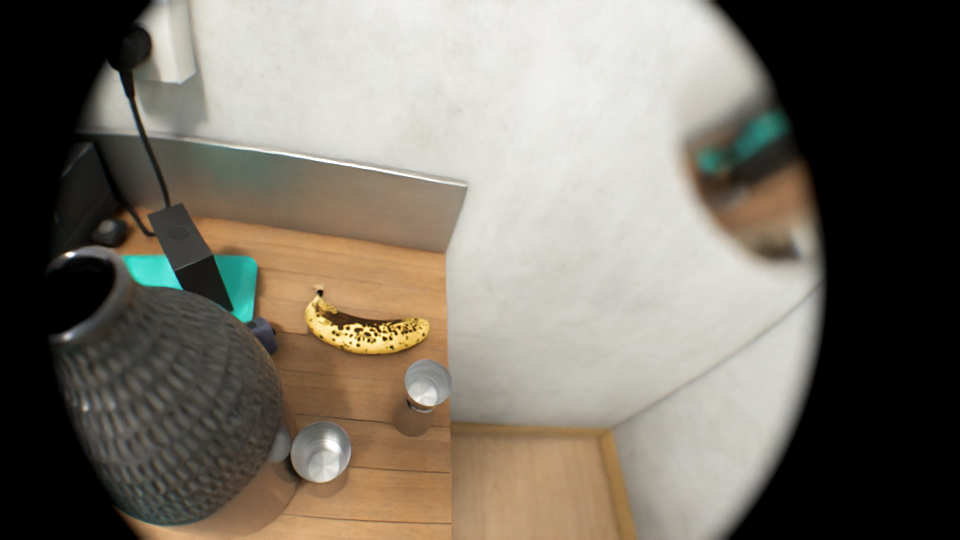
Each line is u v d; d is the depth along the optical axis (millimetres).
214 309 165
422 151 402
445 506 298
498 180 431
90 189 354
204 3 275
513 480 1100
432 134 386
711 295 610
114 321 100
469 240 509
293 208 447
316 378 350
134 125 362
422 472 313
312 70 331
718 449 780
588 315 656
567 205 459
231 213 452
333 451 279
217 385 141
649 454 1009
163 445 121
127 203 433
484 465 1115
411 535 277
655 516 925
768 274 563
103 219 386
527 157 407
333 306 411
